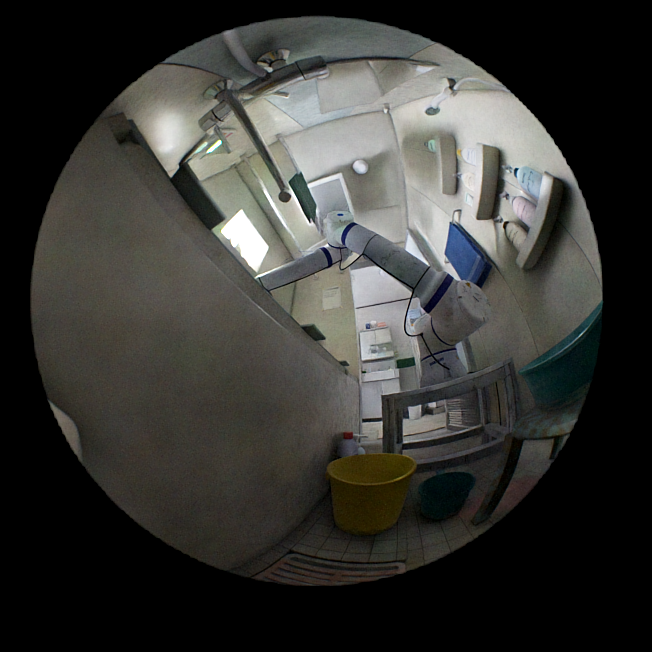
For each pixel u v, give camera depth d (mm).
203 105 94
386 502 117
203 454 88
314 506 189
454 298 352
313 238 1882
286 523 96
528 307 244
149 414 61
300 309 1797
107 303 51
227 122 231
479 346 625
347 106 445
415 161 792
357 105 441
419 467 225
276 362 265
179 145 183
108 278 52
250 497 95
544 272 143
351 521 102
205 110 115
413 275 453
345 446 397
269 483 138
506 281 371
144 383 69
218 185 929
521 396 203
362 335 2990
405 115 492
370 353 2729
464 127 192
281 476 167
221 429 125
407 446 431
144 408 59
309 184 1214
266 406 209
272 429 202
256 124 367
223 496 68
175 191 113
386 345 2692
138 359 71
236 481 98
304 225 1734
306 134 893
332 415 468
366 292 3093
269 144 950
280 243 1864
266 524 70
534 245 141
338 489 174
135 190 62
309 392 355
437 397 327
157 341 94
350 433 434
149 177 74
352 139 911
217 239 194
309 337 429
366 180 1242
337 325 1510
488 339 536
